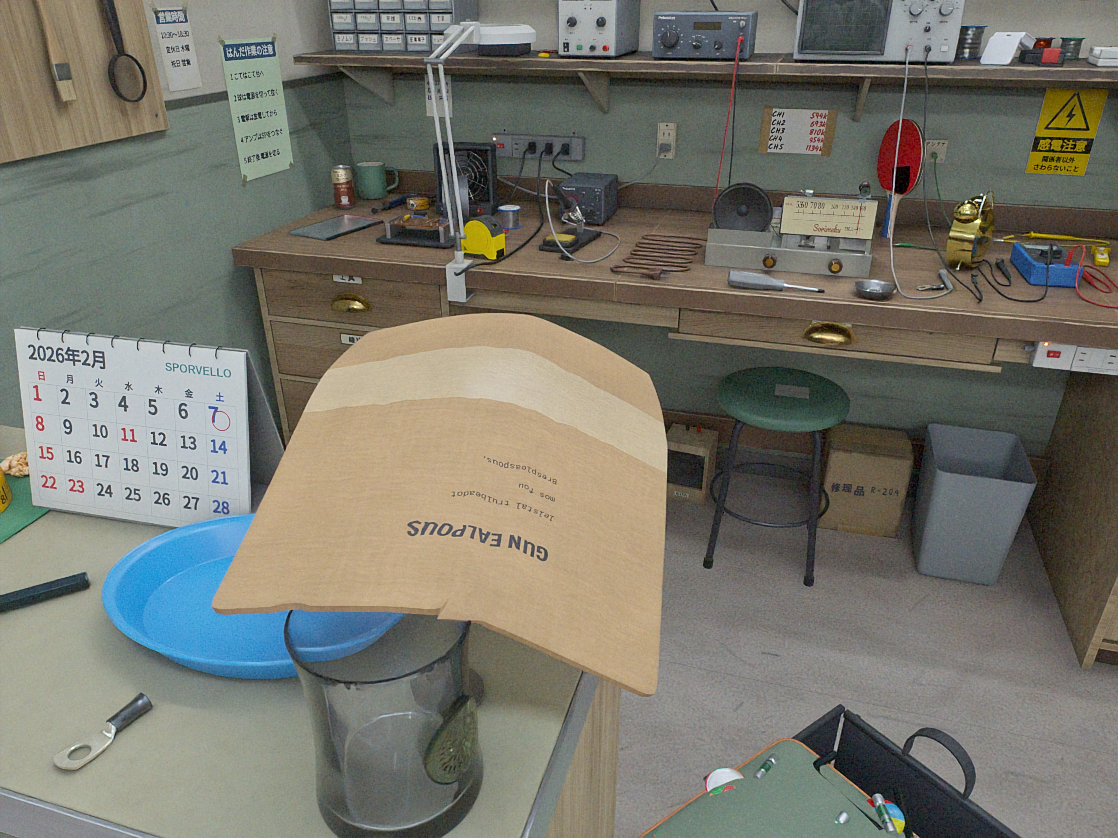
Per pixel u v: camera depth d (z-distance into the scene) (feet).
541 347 1.644
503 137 7.084
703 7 6.289
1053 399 6.839
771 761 3.659
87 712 1.453
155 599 1.708
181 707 1.462
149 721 1.435
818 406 5.956
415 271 5.641
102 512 1.981
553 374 1.568
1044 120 5.961
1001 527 6.170
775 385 6.270
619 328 7.689
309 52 6.843
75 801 1.293
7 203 4.439
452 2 6.175
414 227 6.493
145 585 1.716
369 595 1.168
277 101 6.511
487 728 1.418
